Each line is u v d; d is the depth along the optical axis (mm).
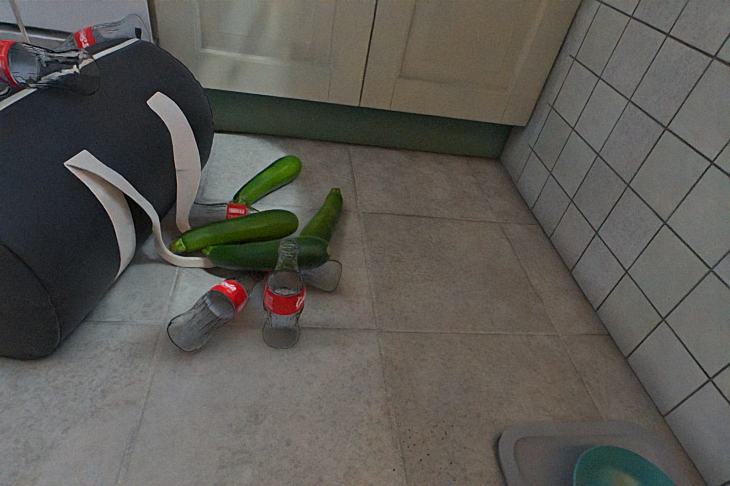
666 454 576
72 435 483
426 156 1111
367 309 695
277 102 1003
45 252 450
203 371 567
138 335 590
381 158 1064
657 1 686
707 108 594
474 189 1029
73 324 522
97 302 618
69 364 543
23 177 453
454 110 996
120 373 546
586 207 816
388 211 904
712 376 566
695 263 596
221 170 913
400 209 917
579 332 735
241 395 552
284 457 504
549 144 941
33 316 469
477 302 748
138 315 614
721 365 554
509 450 543
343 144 1084
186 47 852
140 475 464
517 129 1089
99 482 453
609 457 533
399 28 868
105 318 601
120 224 555
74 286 491
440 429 562
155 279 667
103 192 527
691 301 599
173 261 683
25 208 441
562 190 890
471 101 986
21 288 442
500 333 704
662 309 643
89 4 771
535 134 997
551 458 553
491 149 1142
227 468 484
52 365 538
